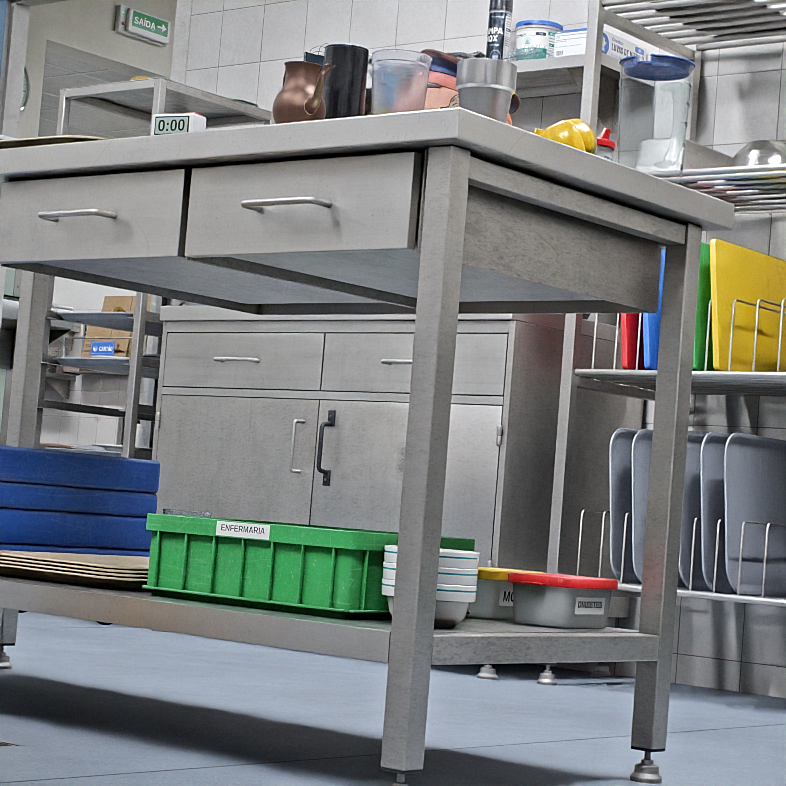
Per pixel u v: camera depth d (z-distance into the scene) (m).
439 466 2.422
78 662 4.068
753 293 4.413
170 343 5.197
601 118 5.024
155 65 7.921
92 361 5.423
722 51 4.882
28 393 3.827
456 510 4.531
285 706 3.513
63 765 2.548
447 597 2.539
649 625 2.860
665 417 2.877
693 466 4.372
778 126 4.760
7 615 3.799
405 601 2.405
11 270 7.362
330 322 4.839
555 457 4.488
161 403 5.197
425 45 5.507
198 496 5.074
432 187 2.442
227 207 2.671
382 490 4.679
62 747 2.723
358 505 4.723
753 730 3.757
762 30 4.705
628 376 4.473
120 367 5.449
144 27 7.800
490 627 2.684
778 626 4.628
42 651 4.267
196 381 5.120
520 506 4.508
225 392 5.048
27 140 2.955
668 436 2.871
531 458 4.538
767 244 4.747
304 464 4.848
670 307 2.890
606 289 2.815
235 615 2.587
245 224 2.646
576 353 4.497
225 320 5.062
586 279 2.773
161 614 2.676
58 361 5.525
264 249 2.619
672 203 2.786
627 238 2.856
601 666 4.851
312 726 3.228
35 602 2.845
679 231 2.871
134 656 4.327
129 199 2.800
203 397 5.098
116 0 7.746
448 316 2.430
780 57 4.775
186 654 4.495
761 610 4.661
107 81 10.508
